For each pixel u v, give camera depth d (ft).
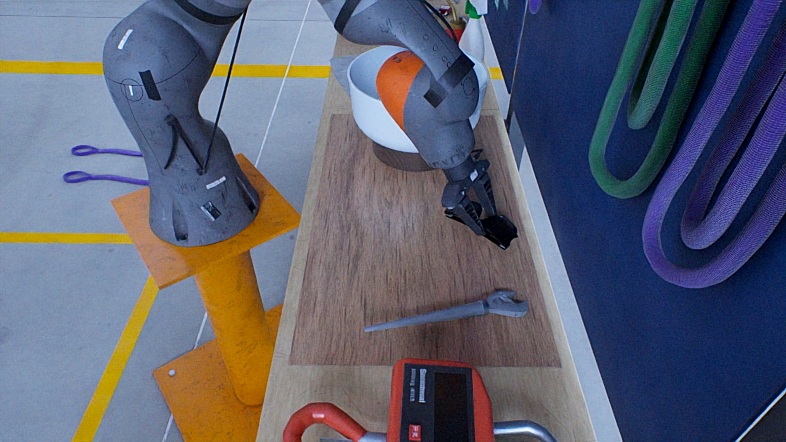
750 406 1.472
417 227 3.397
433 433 2.039
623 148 2.272
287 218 3.905
